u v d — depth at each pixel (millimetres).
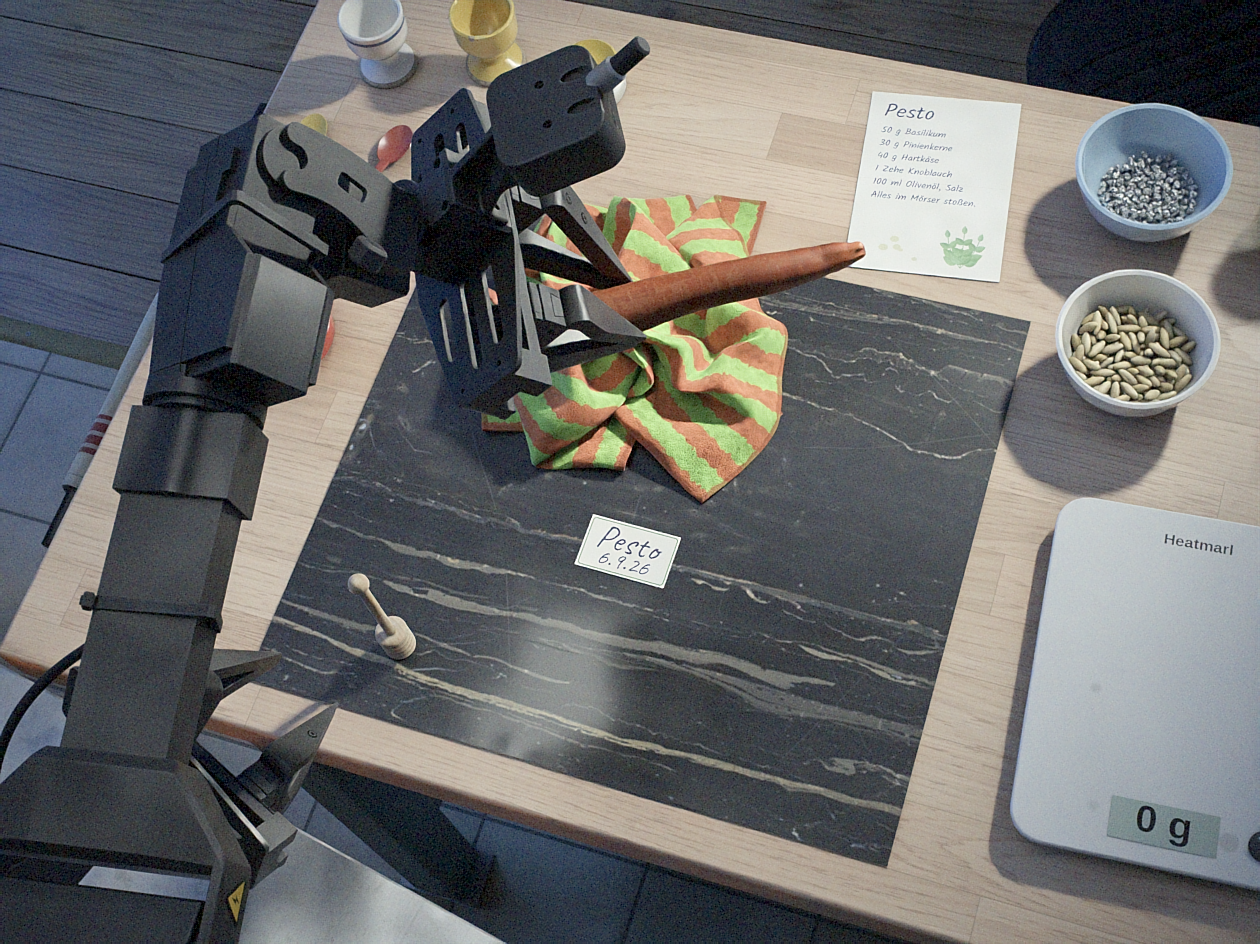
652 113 1207
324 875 977
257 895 976
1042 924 941
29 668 1089
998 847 961
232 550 623
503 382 701
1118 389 1045
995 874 955
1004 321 1103
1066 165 1150
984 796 974
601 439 1088
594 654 1036
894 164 1164
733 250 1131
